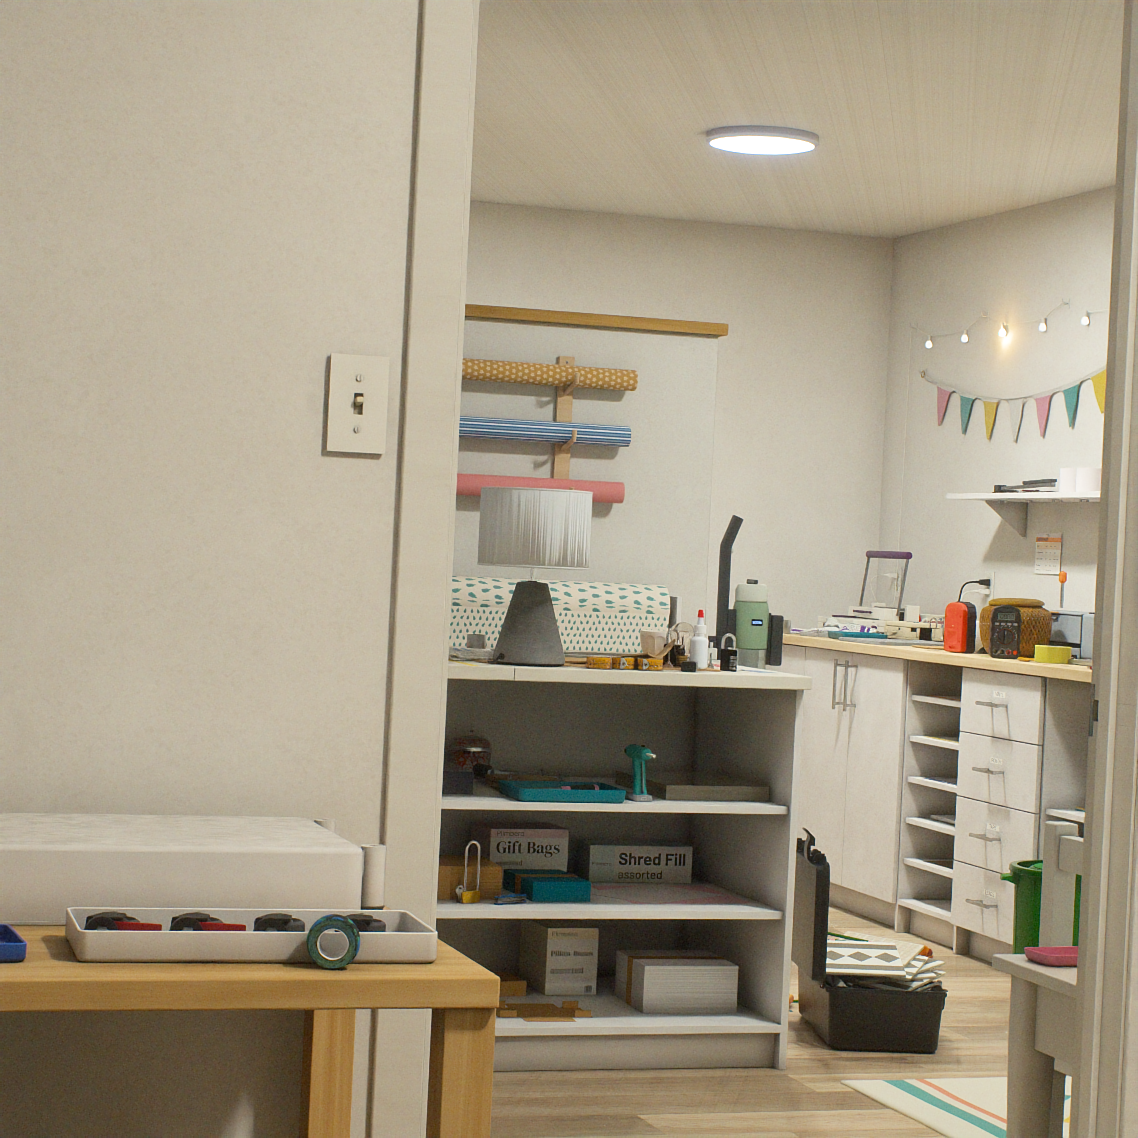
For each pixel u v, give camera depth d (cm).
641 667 578.1
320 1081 295.7
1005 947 758.8
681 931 652.2
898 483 997.2
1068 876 456.4
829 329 1004.2
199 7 297.0
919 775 821.2
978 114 727.2
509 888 603.3
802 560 1002.7
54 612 293.5
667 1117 534.8
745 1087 568.5
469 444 633.7
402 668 304.6
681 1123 529.8
